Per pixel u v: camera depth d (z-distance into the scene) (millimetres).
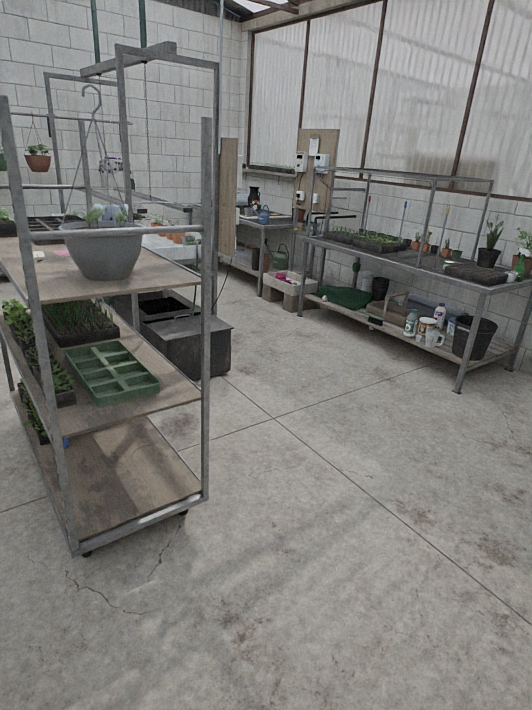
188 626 1578
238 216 3072
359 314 4127
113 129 5336
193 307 3362
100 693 1370
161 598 1668
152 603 1648
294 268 5584
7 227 1971
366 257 3730
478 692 1439
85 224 1547
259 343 3917
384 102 4394
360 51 4498
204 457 1820
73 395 1605
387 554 1918
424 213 4157
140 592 1685
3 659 1441
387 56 4259
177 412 2830
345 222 4972
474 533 2058
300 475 2352
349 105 4748
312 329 4307
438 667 1503
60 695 1359
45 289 1348
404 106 4219
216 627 1581
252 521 2041
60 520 1713
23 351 1920
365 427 2807
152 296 3714
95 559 1805
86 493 1859
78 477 1944
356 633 1592
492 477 2435
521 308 3619
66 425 1504
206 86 5775
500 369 3733
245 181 6349
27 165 4965
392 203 4421
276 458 2469
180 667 1452
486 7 3493
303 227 4806
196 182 6179
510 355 3679
